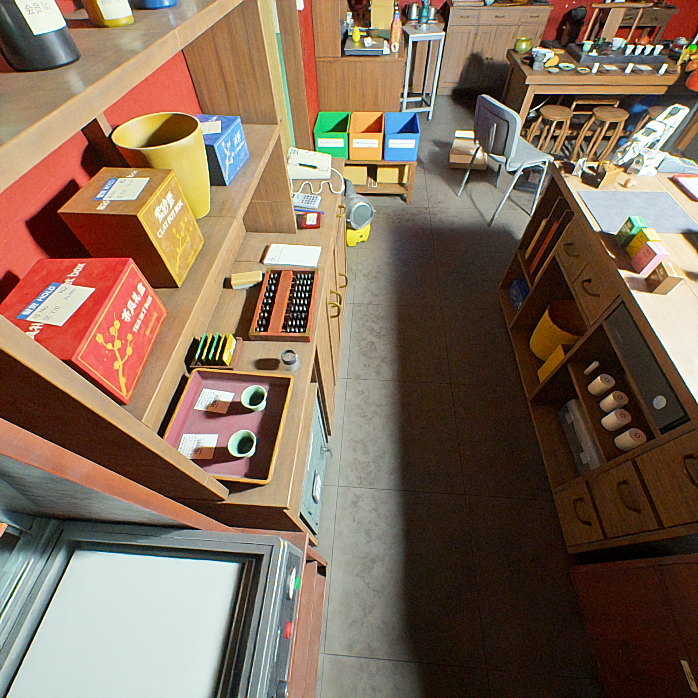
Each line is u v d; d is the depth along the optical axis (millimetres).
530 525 1484
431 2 4067
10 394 335
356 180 2969
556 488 1454
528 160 2408
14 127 277
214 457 771
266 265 1170
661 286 1035
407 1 4074
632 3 3019
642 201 1363
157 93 765
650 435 1246
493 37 4003
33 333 381
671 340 955
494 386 1896
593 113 3048
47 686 421
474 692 1181
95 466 308
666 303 1038
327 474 1626
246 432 750
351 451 1690
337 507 1539
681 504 884
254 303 1064
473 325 2160
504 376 1933
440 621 1296
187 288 578
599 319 1233
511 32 3958
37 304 407
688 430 876
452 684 1193
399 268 2491
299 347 960
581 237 1358
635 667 1003
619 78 2778
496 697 1173
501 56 4144
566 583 1360
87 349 380
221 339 936
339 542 1457
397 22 2588
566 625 1283
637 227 1135
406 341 2092
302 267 1161
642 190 1416
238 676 434
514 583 1362
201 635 447
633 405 1318
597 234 1245
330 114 2830
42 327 386
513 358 2006
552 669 1212
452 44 4084
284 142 2491
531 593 1343
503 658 1231
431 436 1730
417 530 1479
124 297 443
